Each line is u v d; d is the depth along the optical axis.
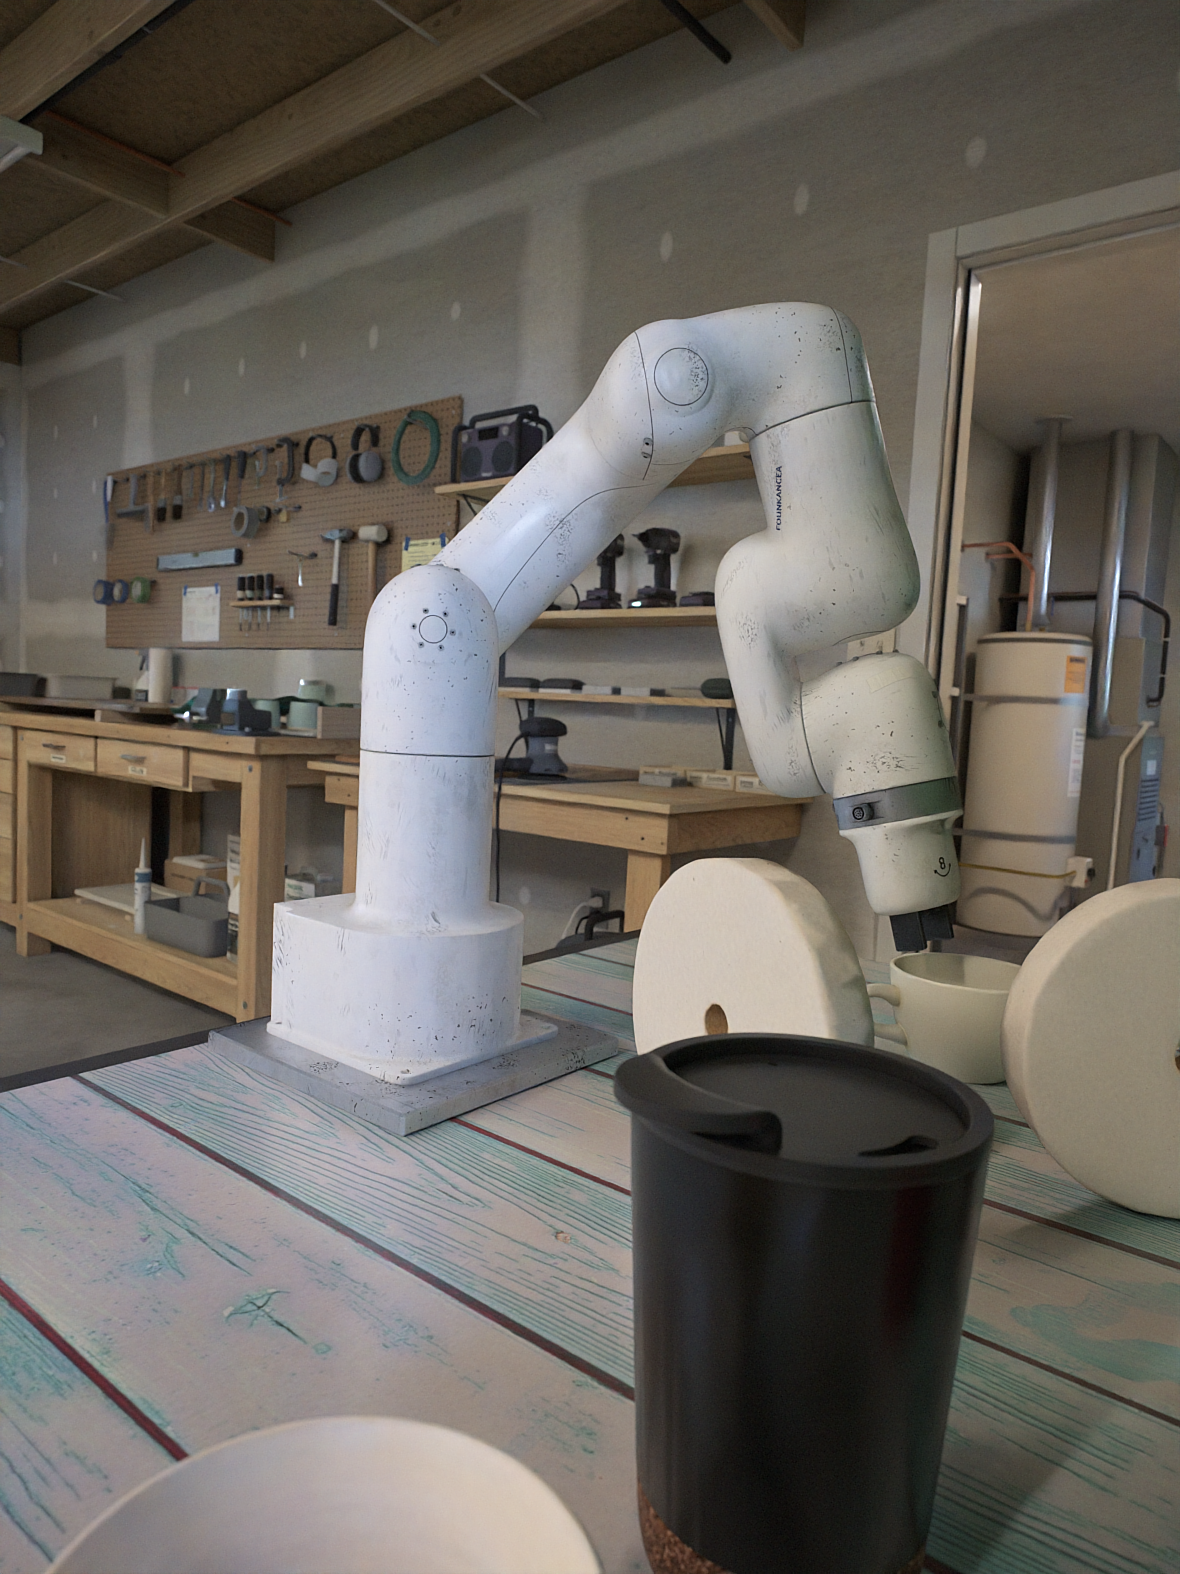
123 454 4.620
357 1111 0.528
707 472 2.551
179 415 4.310
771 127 2.527
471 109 3.095
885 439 2.368
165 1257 0.391
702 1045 0.287
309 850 3.826
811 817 2.517
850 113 2.397
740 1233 0.220
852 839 0.642
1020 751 4.745
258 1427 0.303
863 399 0.603
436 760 0.577
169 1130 0.503
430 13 2.671
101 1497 0.274
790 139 2.496
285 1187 0.451
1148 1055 0.452
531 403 3.055
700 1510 0.234
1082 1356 0.358
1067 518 5.247
